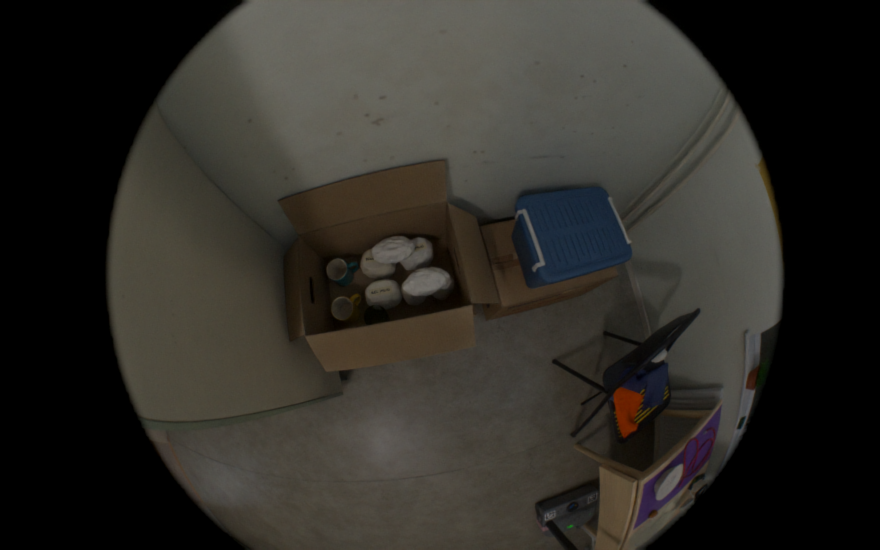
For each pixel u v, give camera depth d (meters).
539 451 1.211
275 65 0.303
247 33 0.186
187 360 0.321
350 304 1.018
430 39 0.365
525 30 0.354
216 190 0.511
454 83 0.489
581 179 0.995
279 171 0.585
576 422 1.253
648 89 0.483
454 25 0.338
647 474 0.531
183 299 0.354
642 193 1.203
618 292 1.459
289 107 0.419
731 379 0.575
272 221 0.773
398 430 1.245
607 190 1.129
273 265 0.833
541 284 0.957
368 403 1.280
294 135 0.498
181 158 0.331
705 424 0.543
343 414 1.257
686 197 0.871
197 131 0.324
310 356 0.967
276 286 0.828
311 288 1.158
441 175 0.754
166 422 0.174
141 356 0.171
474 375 1.333
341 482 1.132
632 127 0.677
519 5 0.288
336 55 0.345
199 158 0.397
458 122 0.612
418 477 1.168
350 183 0.706
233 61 0.230
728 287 0.669
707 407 0.686
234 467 1.057
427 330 0.780
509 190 0.987
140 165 0.163
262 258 0.760
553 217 0.888
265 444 1.159
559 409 1.278
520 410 1.281
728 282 0.667
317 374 0.979
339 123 0.517
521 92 0.537
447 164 0.769
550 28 0.342
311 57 0.326
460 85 0.497
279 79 0.340
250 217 0.706
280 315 0.813
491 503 1.116
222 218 0.544
